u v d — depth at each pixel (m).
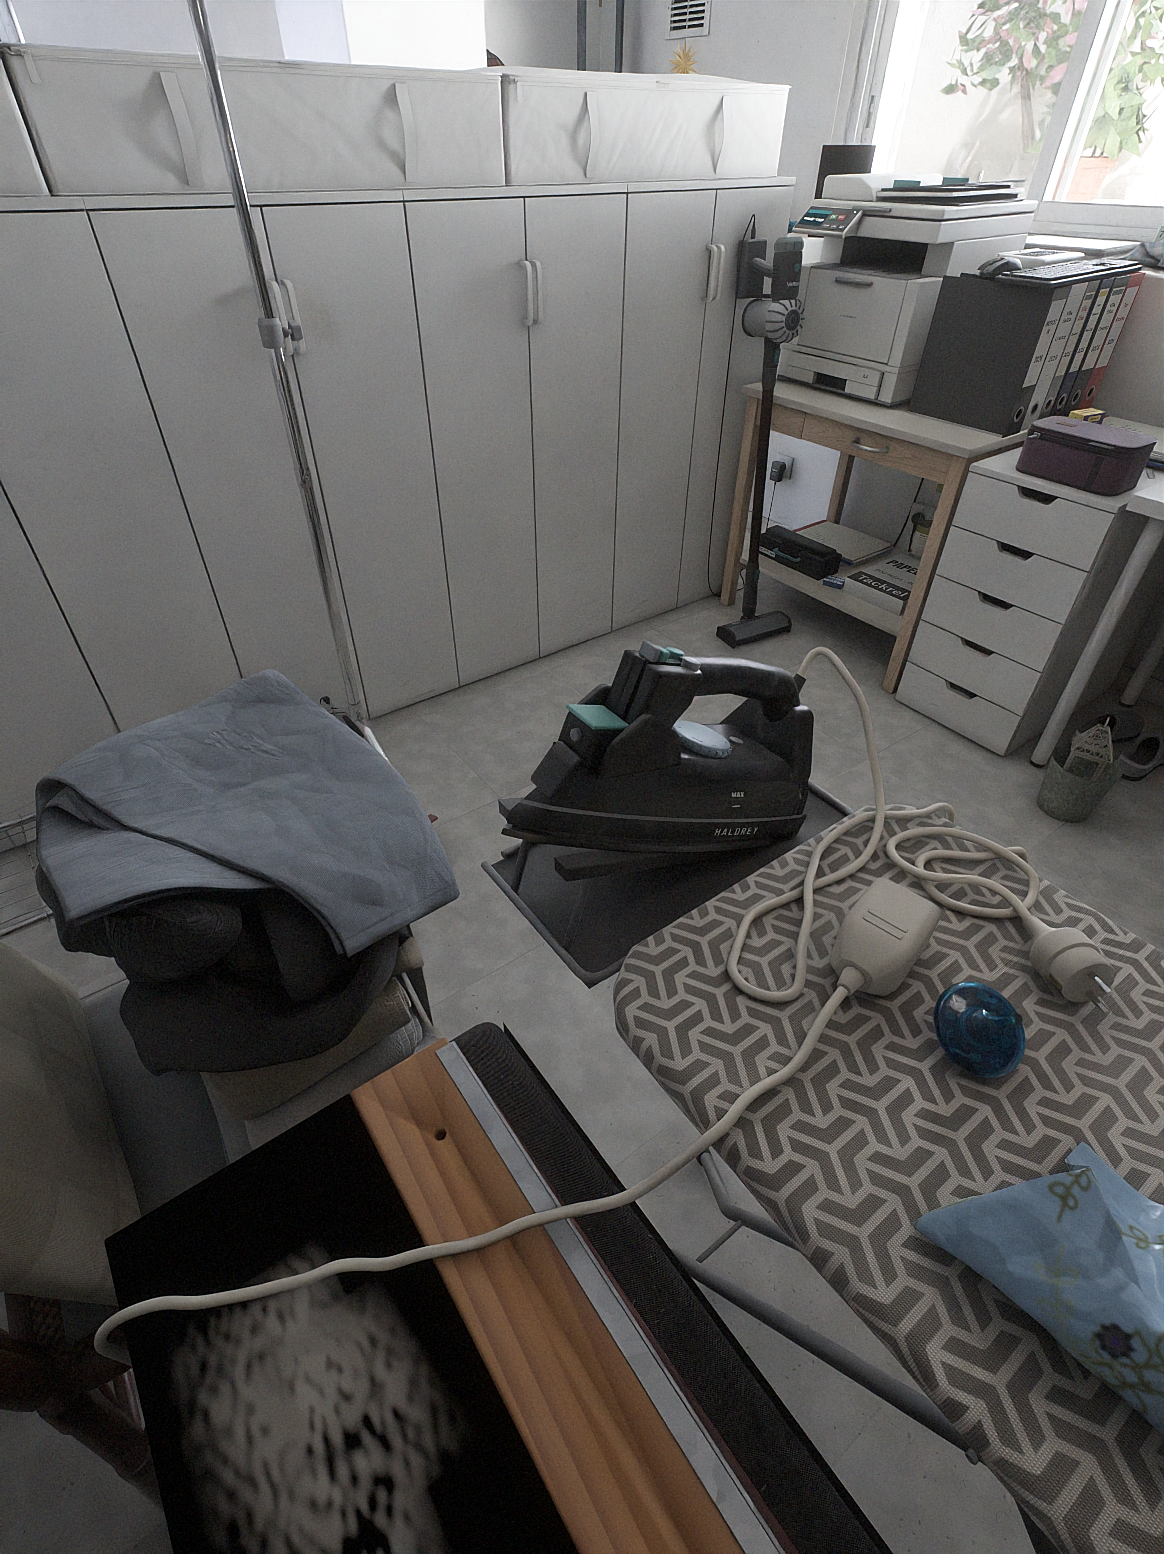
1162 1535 0.339
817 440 2.267
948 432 2.006
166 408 1.563
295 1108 0.790
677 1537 0.404
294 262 1.563
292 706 0.798
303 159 1.505
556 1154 0.593
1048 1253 0.374
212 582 1.791
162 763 0.719
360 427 1.806
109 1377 0.726
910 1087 0.493
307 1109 0.795
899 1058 0.509
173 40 3.582
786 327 2.109
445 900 0.740
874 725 2.258
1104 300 1.913
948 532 2.068
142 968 0.612
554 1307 0.481
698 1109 0.485
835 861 0.646
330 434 1.774
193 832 0.660
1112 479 1.710
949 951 0.575
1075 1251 0.370
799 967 0.550
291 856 0.655
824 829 0.748
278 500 1.782
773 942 0.581
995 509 1.901
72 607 1.649
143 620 1.746
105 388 1.489
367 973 0.663
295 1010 0.686
